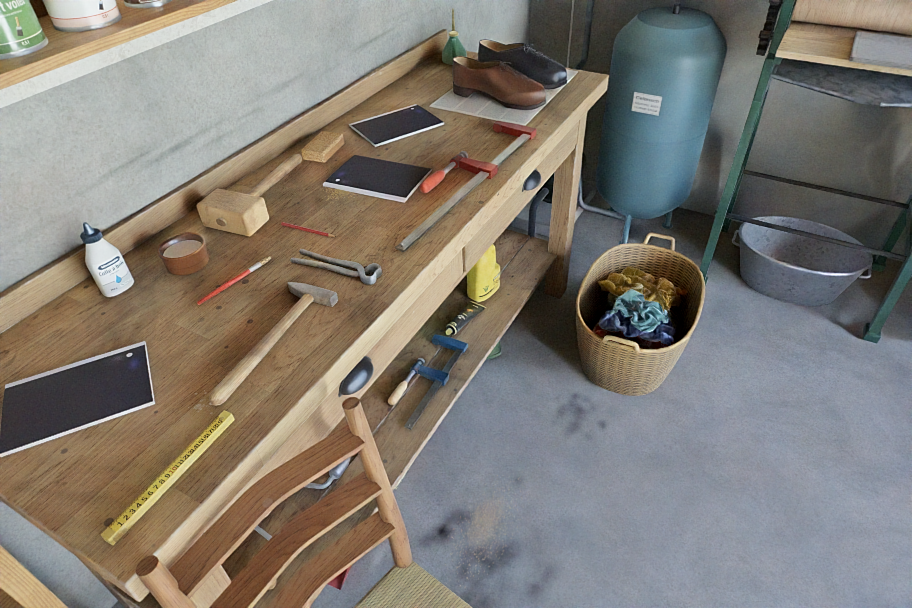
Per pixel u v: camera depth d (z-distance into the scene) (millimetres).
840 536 1662
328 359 1028
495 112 1720
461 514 1741
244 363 999
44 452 902
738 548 1645
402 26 1899
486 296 2099
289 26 1497
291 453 1059
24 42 867
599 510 1739
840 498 1746
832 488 1770
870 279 2457
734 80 2438
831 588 1560
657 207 2473
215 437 910
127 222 1251
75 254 1174
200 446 886
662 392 2053
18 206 1078
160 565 753
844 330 2247
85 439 918
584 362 2047
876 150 2338
